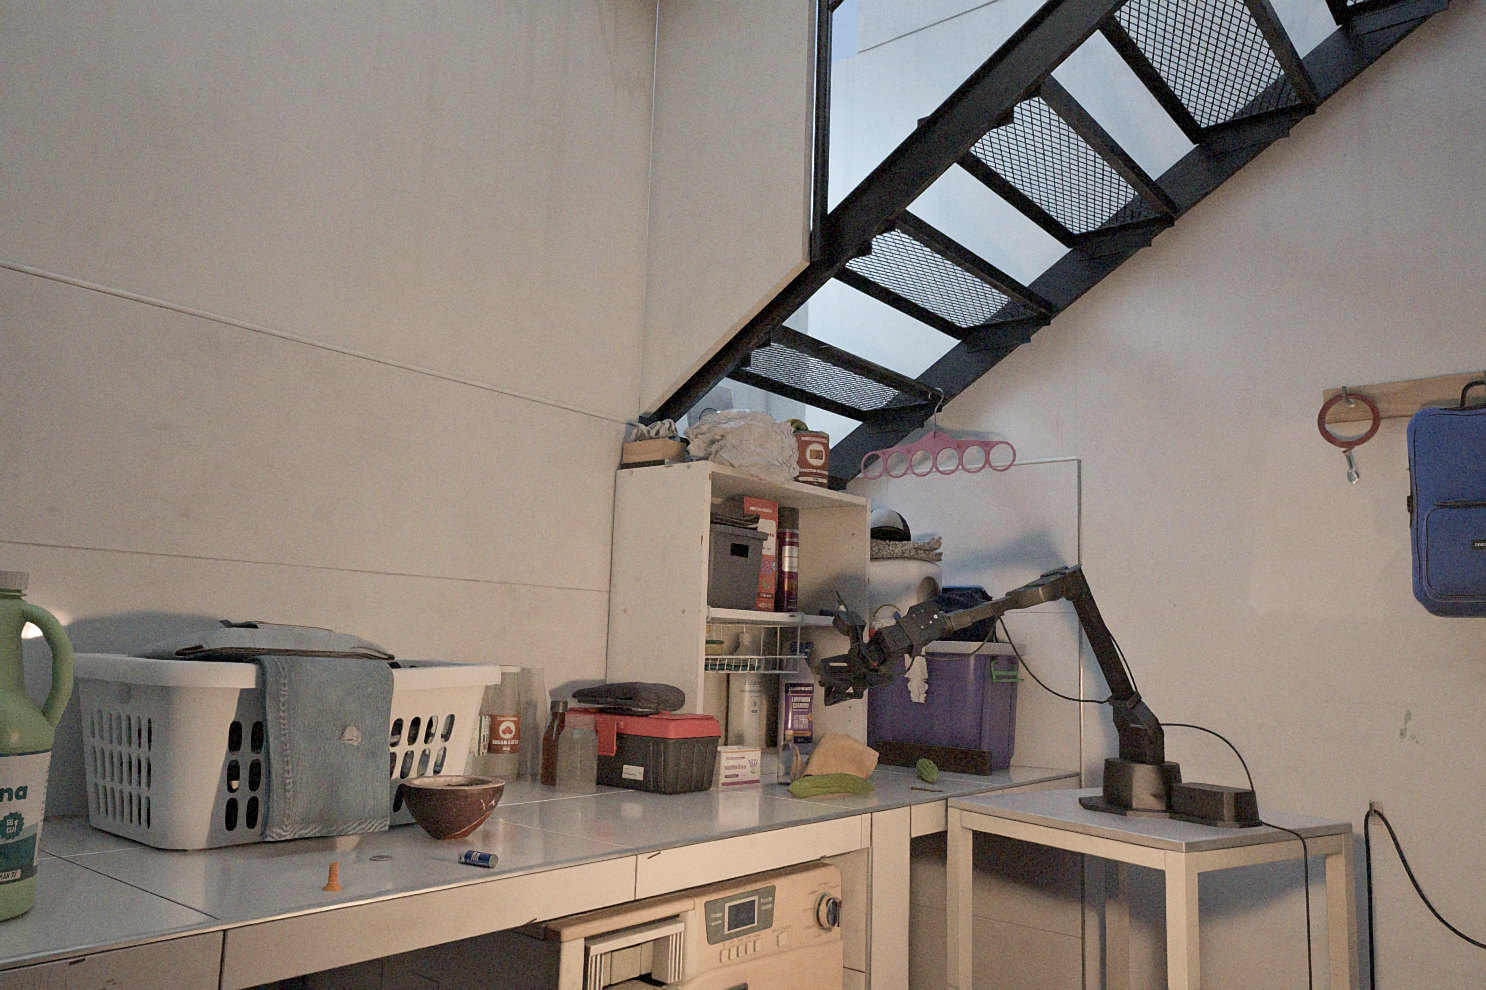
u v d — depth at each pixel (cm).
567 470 217.0
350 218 183.2
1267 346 231.6
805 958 165.2
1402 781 206.6
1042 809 184.0
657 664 212.6
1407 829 205.2
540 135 217.4
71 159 150.2
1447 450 196.5
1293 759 218.7
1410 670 208.0
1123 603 244.1
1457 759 201.6
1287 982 214.6
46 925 93.3
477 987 138.3
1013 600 186.4
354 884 111.9
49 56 148.9
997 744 244.2
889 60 305.2
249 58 171.0
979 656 239.2
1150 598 240.5
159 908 100.1
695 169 233.1
